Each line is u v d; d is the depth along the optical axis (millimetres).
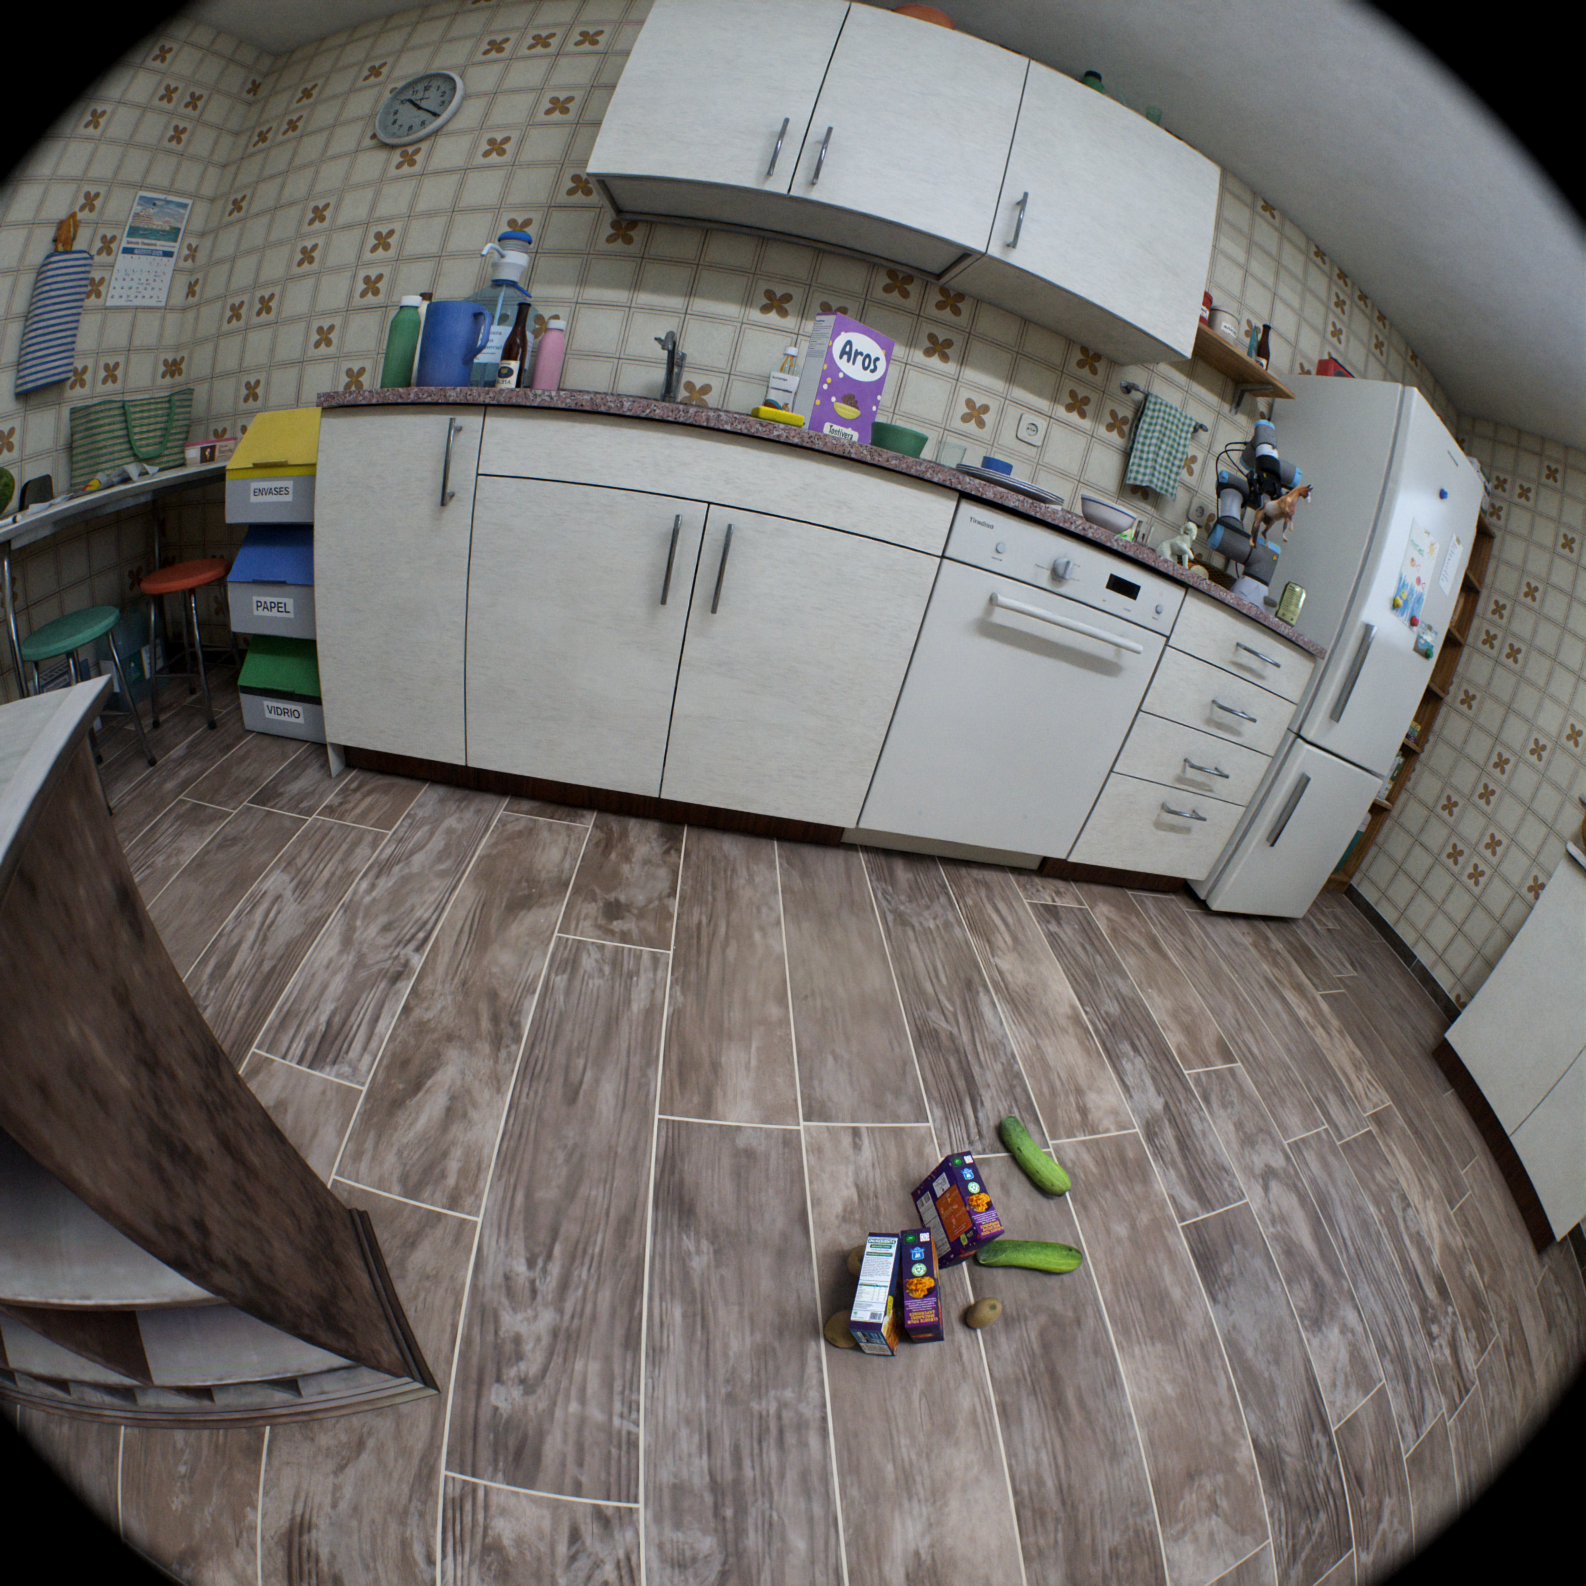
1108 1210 756
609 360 1306
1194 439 1429
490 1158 671
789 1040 981
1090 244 900
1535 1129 557
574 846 1287
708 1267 622
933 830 1423
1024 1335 571
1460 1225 553
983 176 825
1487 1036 894
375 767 1318
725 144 785
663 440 955
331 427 846
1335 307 1063
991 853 1584
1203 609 1152
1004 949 1306
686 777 1310
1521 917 1054
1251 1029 1189
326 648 1084
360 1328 332
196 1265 149
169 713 1263
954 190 852
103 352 632
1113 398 1382
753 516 1039
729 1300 587
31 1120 74
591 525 1025
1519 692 1124
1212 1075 1042
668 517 1030
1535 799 1042
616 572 1075
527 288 1164
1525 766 1101
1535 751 1047
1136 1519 278
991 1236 600
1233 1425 373
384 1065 730
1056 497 1091
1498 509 1080
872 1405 481
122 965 201
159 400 867
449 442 875
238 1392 237
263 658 1253
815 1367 522
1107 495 1542
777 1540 309
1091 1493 337
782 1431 442
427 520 981
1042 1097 957
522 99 800
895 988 1138
